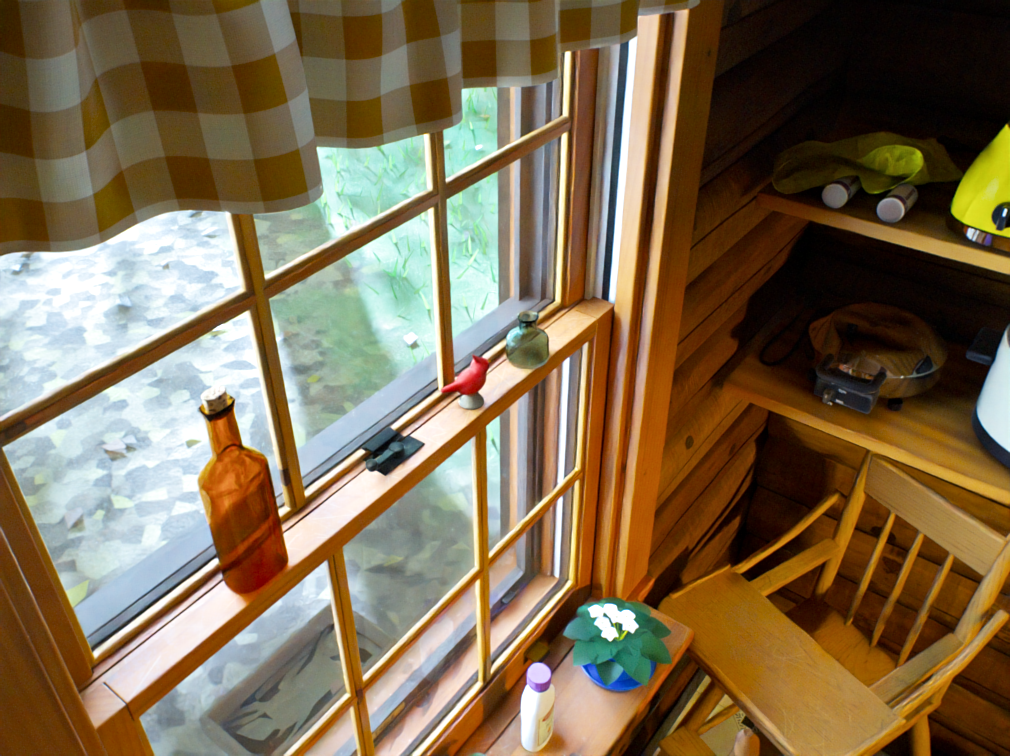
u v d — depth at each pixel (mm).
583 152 1088
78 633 738
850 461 1884
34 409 634
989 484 1303
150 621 799
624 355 1227
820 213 1262
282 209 501
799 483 1987
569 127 1051
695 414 1606
